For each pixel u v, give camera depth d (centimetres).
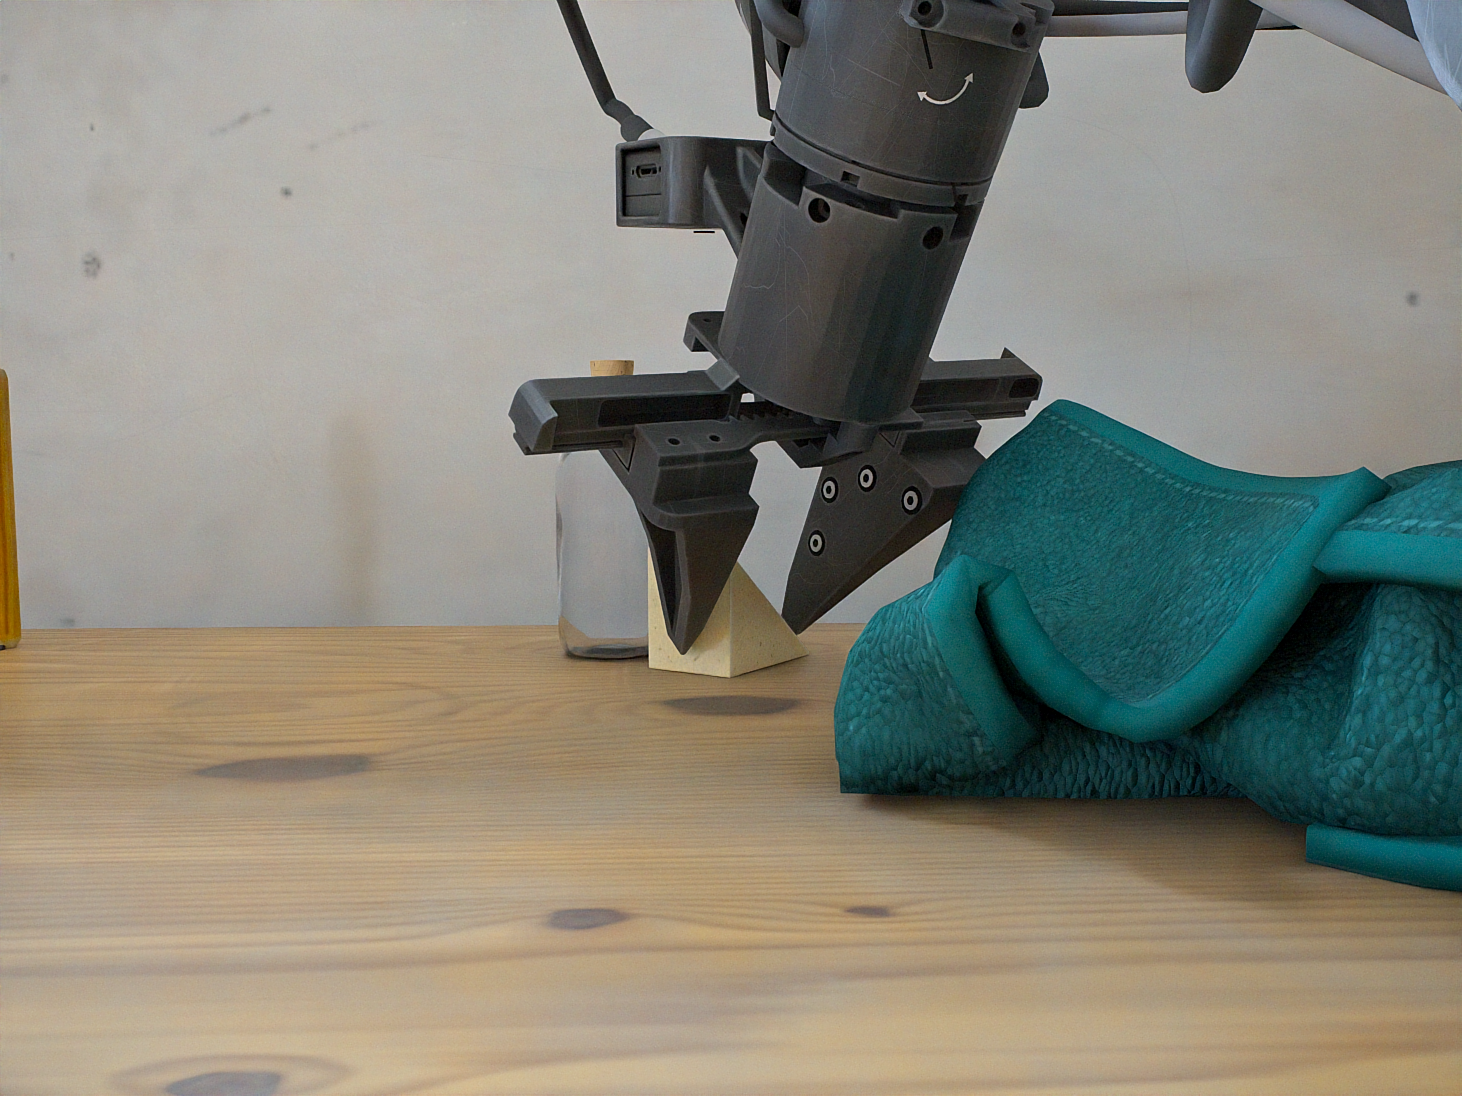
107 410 50.7
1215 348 52.0
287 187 50.2
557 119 50.3
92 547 51.1
